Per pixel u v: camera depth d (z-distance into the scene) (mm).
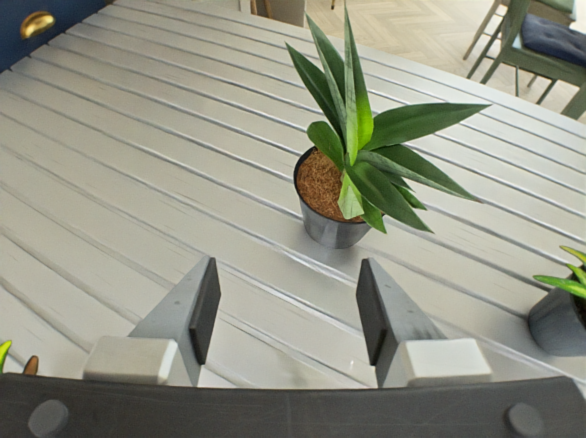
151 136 508
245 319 360
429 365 69
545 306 332
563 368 336
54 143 512
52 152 485
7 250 391
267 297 374
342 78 286
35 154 482
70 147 497
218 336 348
